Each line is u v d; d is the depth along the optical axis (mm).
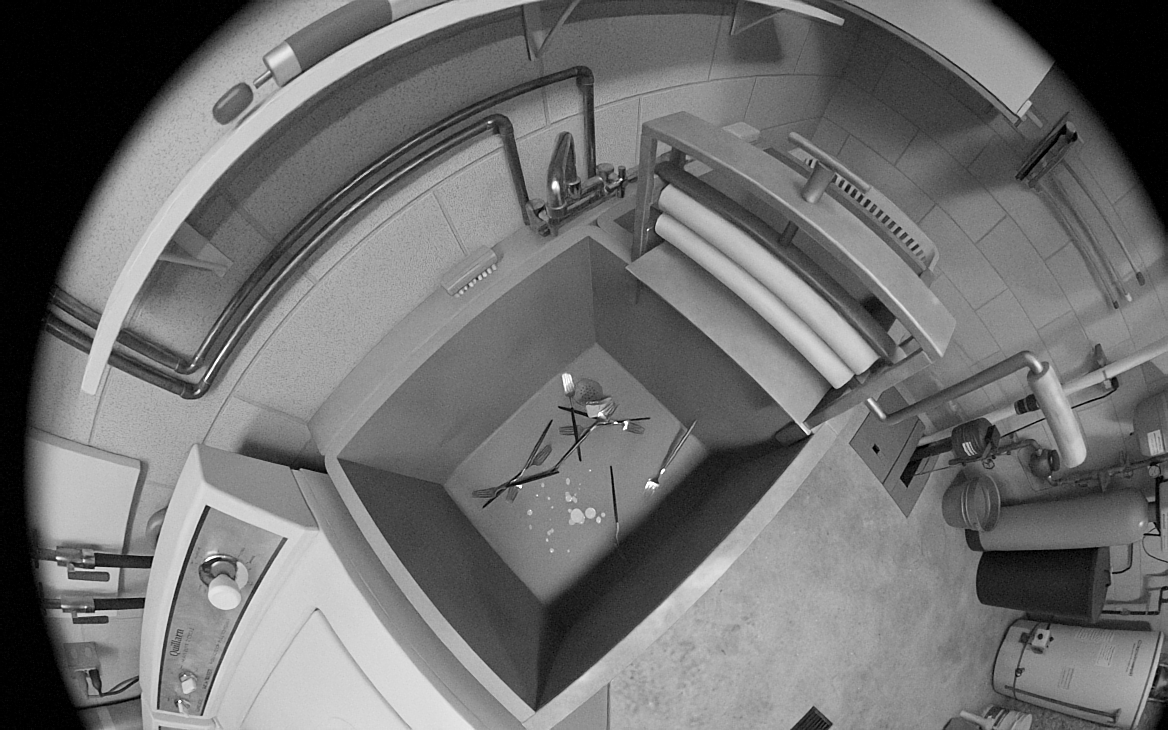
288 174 165
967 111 282
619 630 442
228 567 239
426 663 356
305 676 316
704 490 768
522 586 703
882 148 656
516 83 260
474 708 356
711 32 282
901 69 331
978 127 297
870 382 296
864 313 279
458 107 247
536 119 334
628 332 661
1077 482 601
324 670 321
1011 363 158
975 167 423
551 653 557
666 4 203
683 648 1196
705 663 1186
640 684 1169
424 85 191
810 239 719
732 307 414
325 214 243
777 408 478
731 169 229
